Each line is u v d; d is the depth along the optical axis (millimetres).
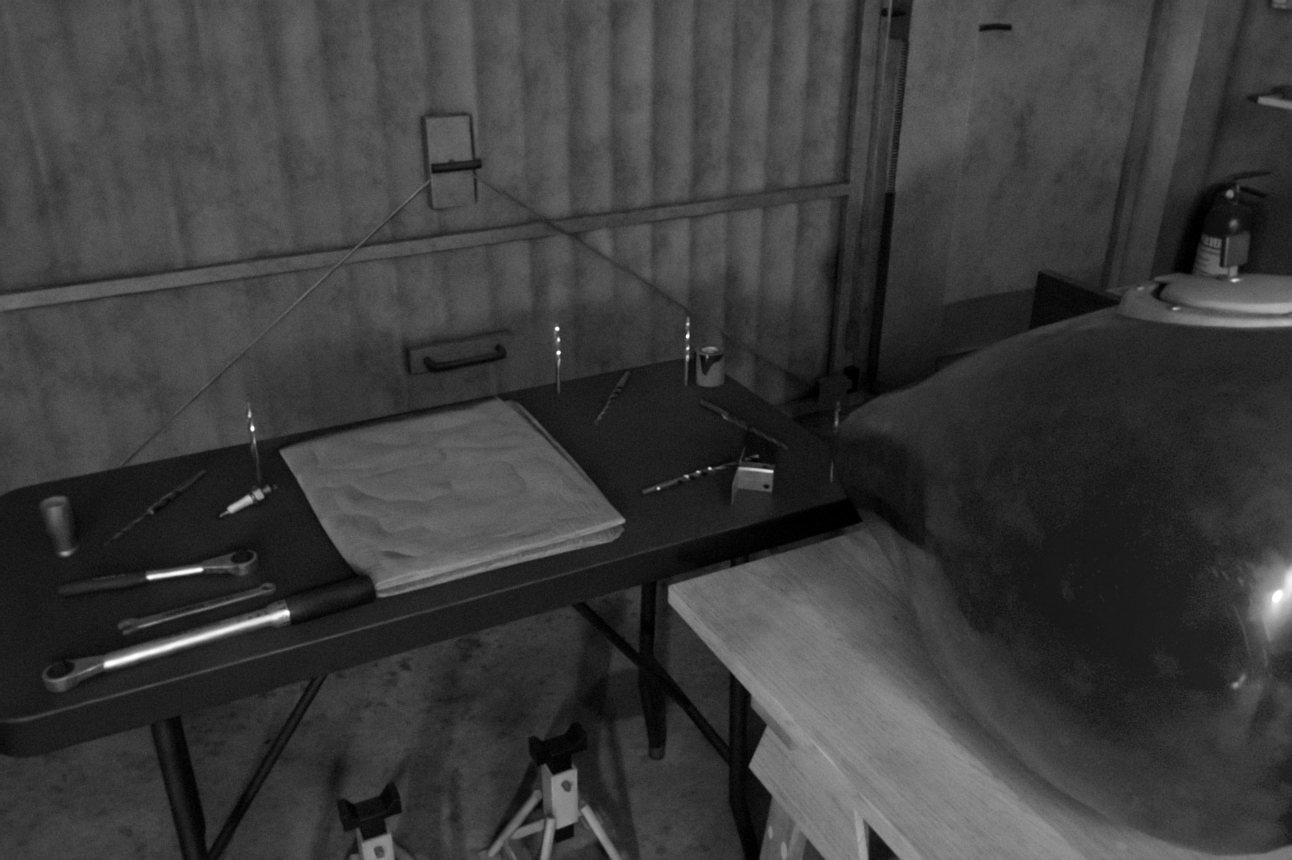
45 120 2104
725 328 3017
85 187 2180
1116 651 703
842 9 2777
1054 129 3476
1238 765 675
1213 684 664
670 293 2896
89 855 1784
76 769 1959
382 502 1284
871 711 949
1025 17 3249
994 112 3340
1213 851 737
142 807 1878
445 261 2577
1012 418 801
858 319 3128
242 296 2391
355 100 2346
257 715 2088
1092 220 3717
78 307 2251
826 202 2995
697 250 2881
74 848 1797
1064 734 764
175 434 2457
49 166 2131
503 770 1958
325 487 1319
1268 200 3477
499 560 1200
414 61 2366
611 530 1257
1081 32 3368
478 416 1505
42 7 2030
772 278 3026
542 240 2671
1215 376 712
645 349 2920
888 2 2755
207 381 2430
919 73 2967
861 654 1020
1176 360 741
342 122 2352
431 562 1171
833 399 3252
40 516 1303
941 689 975
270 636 1095
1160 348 761
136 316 2309
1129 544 692
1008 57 3280
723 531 1277
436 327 2635
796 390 3226
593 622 1553
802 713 947
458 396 2737
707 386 1641
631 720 2076
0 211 2130
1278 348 715
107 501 1335
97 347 2310
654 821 1851
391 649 1134
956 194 3195
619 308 2844
